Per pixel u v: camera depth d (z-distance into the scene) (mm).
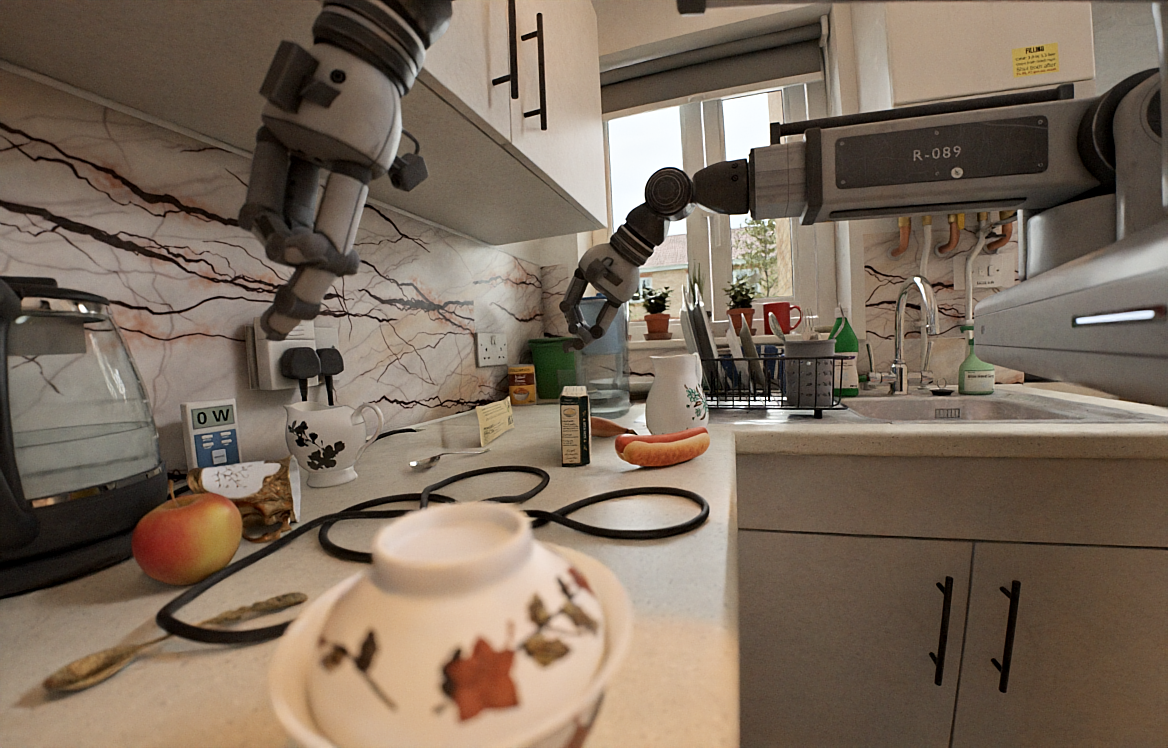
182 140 453
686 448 488
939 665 593
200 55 346
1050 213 368
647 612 216
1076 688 556
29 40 297
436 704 86
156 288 434
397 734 84
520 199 810
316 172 252
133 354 414
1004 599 585
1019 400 811
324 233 216
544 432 745
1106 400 723
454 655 93
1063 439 518
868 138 406
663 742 138
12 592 221
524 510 341
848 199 422
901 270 1076
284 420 584
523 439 692
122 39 314
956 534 603
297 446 435
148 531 226
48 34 295
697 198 496
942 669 591
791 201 452
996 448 549
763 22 1155
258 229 218
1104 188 338
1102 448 502
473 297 1059
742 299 1252
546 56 700
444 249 948
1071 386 1030
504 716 88
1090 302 202
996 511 582
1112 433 499
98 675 157
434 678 89
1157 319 146
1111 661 538
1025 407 771
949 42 790
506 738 88
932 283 1052
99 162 381
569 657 103
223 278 504
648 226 524
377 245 758
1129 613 527
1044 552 562
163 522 230
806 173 434
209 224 486
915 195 397
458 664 91
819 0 196
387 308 784
